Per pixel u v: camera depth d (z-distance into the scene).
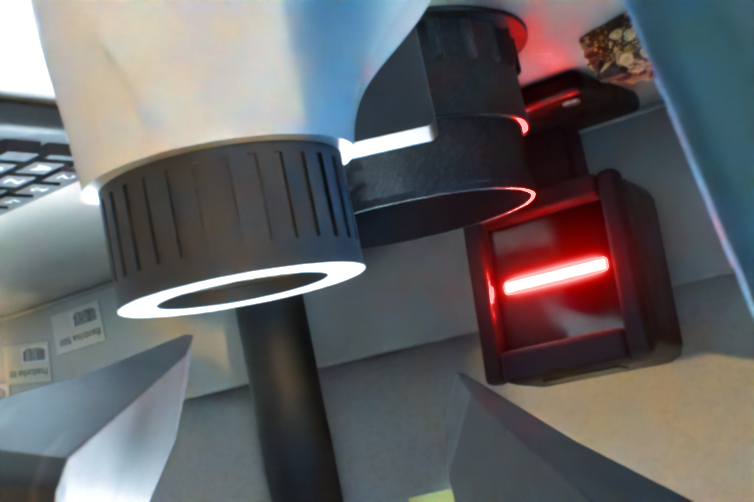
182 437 0.821
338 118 0.120
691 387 0.609
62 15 0.114
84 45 0.113
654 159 0.596
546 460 0.156
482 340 0.533
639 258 0.508
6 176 0.423
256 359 0.642
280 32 0.113
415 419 0.708
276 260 0.113
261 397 0.640
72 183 0.472
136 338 0.814
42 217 0.576
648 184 0.598
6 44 0.337
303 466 0.629
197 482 0.813
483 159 0.385
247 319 0.646
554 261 0.526
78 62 0.114
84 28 0.113
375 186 0.377
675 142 0.590
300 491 0.627
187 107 0.112
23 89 0.380
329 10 0.115
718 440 0.601
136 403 0.154
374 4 0.118
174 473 0.825
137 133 0.113
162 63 0.112
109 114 0.114
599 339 0.498
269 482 0.641
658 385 0.619
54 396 0.148
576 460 0.158
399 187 0.376
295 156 0.117
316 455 0.633
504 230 0.544
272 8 0.113
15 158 0.402
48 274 0.747
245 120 0.112
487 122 0.391
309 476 0.629
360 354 0.702
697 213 0.583
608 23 0.434
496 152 0.390
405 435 0.712
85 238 0.652
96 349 0.837
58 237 0.634
